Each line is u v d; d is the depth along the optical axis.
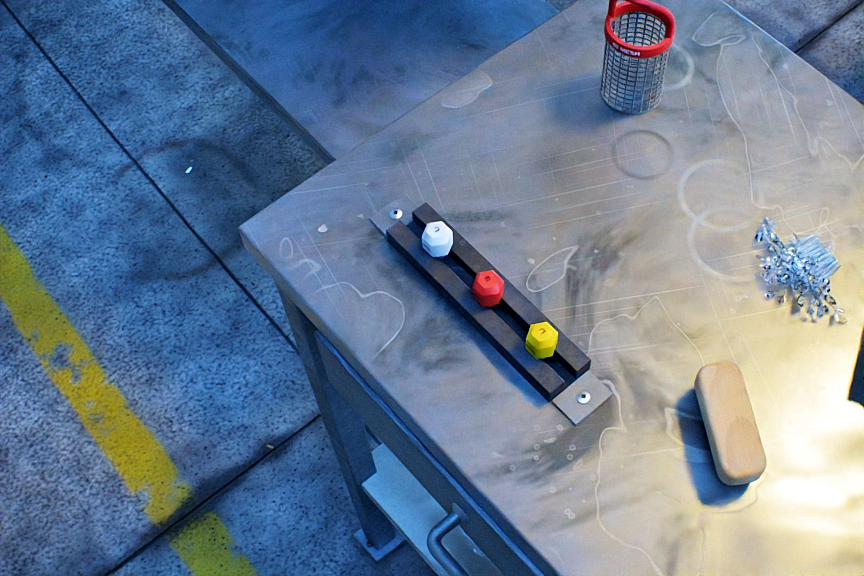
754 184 0.939
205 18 1.448
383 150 0.977
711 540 0.778
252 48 1.414
